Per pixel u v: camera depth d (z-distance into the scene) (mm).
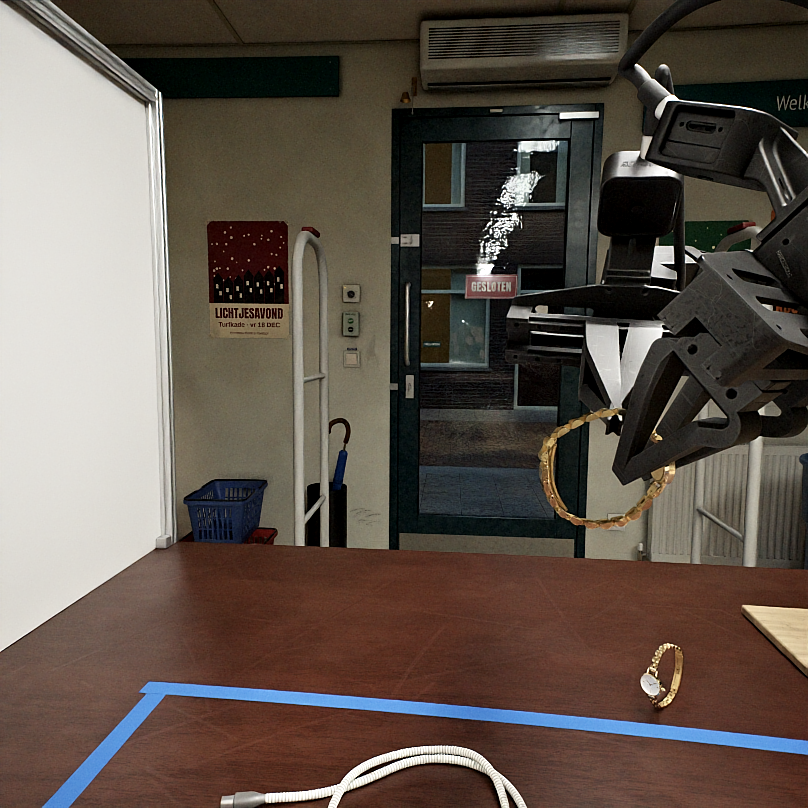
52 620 779
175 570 943
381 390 3223
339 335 3211
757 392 242
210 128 3158
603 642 731
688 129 277
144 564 968
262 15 2825
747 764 529
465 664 677
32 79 739
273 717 581
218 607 814
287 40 3049
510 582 905
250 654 695
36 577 756
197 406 3310
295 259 1707
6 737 557
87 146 841
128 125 940
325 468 2116
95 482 868
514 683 641
